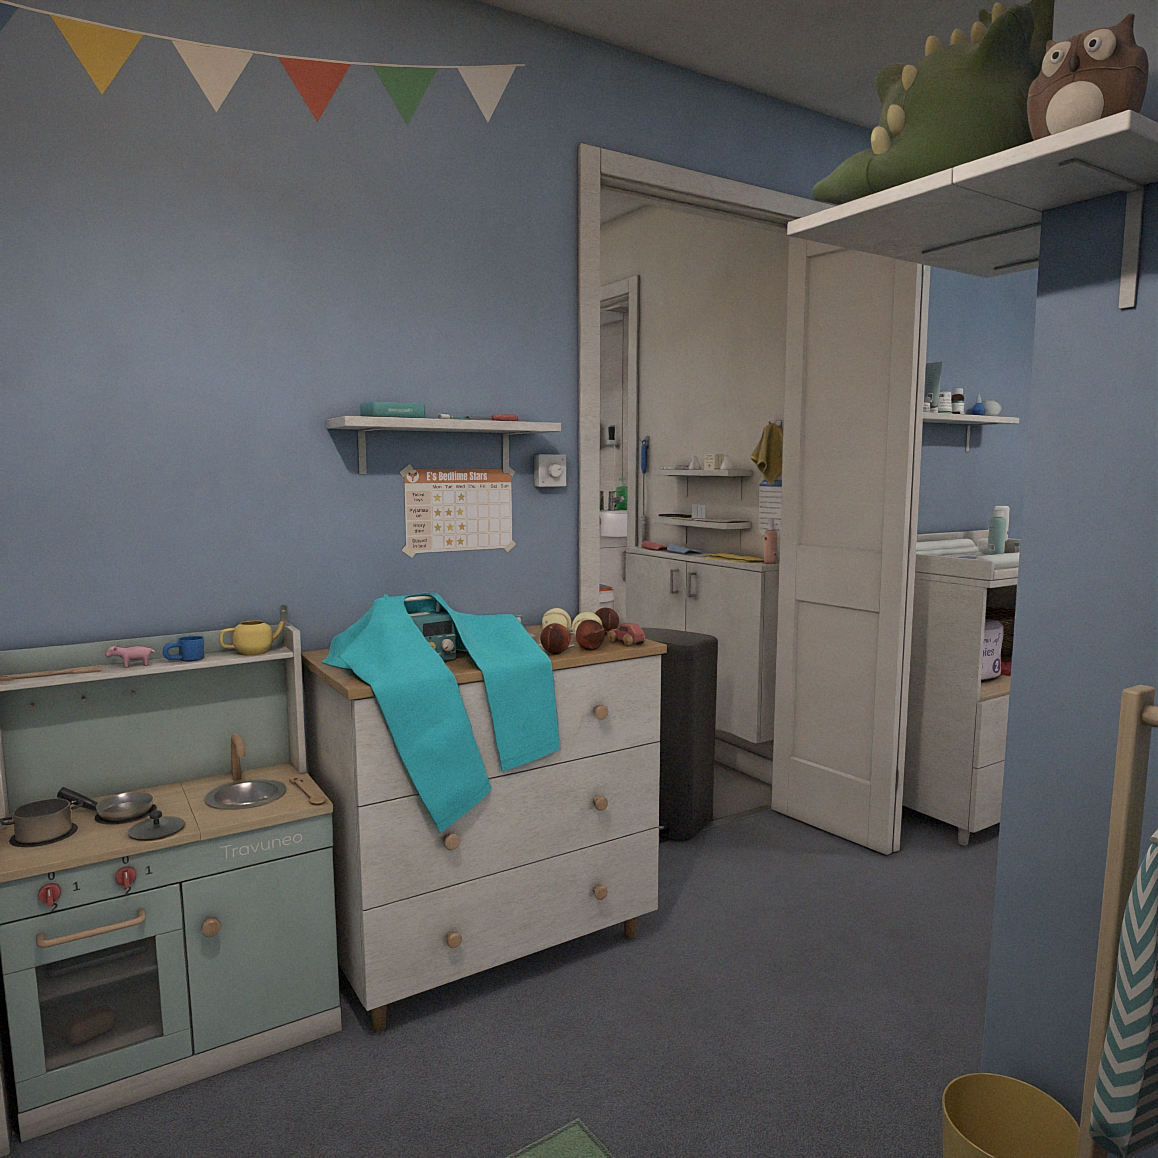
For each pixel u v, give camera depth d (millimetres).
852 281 2524
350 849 1722
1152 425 1116
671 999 1894
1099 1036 1014
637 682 1995
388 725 1654
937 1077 1645
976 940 2127
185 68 1699
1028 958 1318
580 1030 1789
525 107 2109
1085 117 1019
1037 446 1250
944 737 2660
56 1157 1448
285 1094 1602
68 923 1479
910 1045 1738
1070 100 1024
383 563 2045
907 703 2551
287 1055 1710
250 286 1813
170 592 1796
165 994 1582
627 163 2269
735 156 2486
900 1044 1742
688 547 3525
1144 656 1145
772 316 3025
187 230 1735
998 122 1222
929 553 2987
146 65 1661
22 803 1670
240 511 1854
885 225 1292
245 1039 1676
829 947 2100
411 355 2023
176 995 1593
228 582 1858
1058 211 1198
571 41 2156
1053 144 988
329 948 1749
